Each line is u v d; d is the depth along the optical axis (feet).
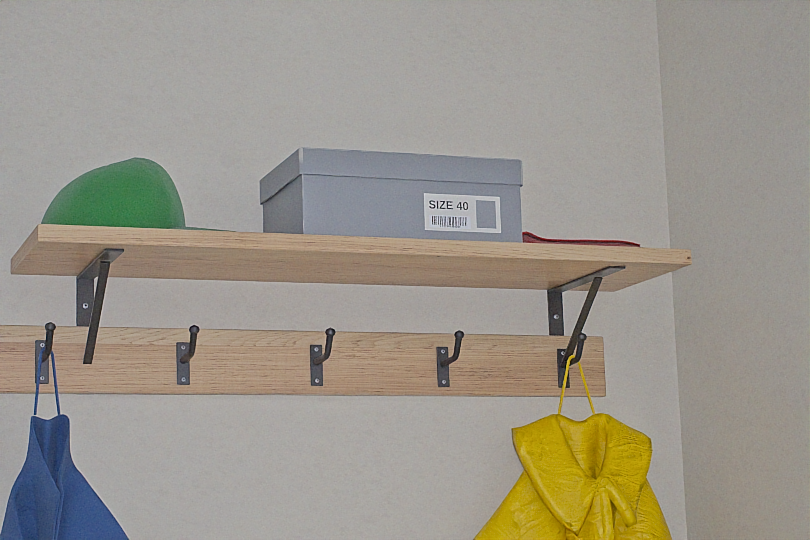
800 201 7.867
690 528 8.694
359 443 8.225
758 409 8.141
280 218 7.891
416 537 8.241
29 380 7.695
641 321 8.843
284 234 7.440
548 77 8.900
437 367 8.352
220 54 8.319
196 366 7.961
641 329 8.835
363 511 8.175
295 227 7.668
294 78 8.427
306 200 7.586
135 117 8.124
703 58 8.713
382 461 8.248
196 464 7.944
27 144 7.931
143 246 7.253
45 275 7.857
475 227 7.836
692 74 8.810
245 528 7.971
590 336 8.669
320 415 8.183
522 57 8.868
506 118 8.779
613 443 8.310
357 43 8.571
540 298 8.673
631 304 8.840
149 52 8.201
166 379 7.904
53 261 7.520
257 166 8.287
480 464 8.414
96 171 7.432
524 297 8.644
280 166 7.866
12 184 7.877
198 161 8.192
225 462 7.991
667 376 8.840
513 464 8.472
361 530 8.156
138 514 7.817
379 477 8.230
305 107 8.421
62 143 7.986
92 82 8.083
